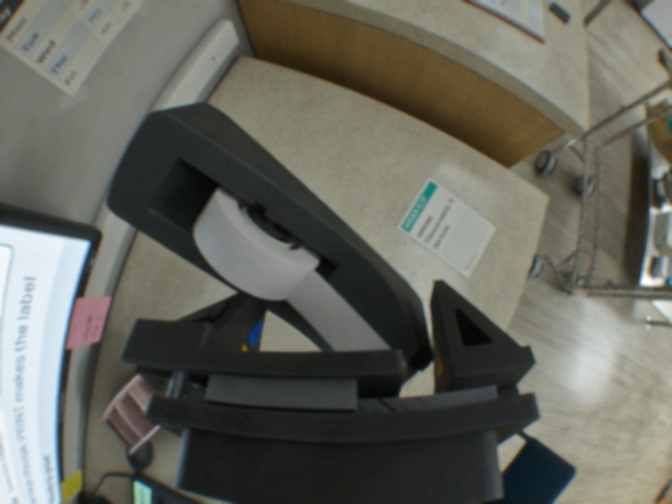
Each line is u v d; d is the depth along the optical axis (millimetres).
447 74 406
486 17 340
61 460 254
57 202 279
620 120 1323
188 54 388
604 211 1266
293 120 501
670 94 1401
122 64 277
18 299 173
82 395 436
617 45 1401
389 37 383
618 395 1187
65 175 276
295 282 127
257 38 499
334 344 128
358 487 54
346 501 52
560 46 342
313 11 381
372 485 54
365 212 491
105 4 188
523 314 1220
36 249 187
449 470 54
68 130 249
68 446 354
